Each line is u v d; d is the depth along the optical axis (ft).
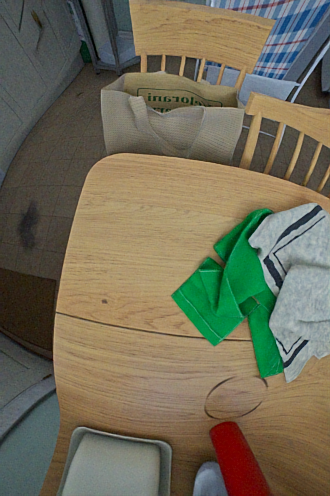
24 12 3.474
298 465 0.815
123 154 1.236
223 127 1.460
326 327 0.905
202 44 1.314
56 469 0.805
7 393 1.499
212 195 1.173
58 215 3.727
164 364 0.977
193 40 1.307
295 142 4.227
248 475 0.549
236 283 0.981
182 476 0.795
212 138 1.611
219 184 1.189
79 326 1.015
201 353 0.989
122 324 1.021
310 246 0.996
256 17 1.162
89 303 1.042
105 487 0.644
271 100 0.928
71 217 3.715
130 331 1.014
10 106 3.132
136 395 0.935
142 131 1.573
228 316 0.949
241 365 0.970
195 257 1.096
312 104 4.855
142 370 0.969
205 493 0.707
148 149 1.878
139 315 1.031
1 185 3.955
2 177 3.847
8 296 3.358
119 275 1.074
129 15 4.914
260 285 0.958
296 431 0.843
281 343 0.932
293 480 0.804
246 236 1.066
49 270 3.503
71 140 4.136
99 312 1.033
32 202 3.800
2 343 2.657
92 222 1.137
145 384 0.952
